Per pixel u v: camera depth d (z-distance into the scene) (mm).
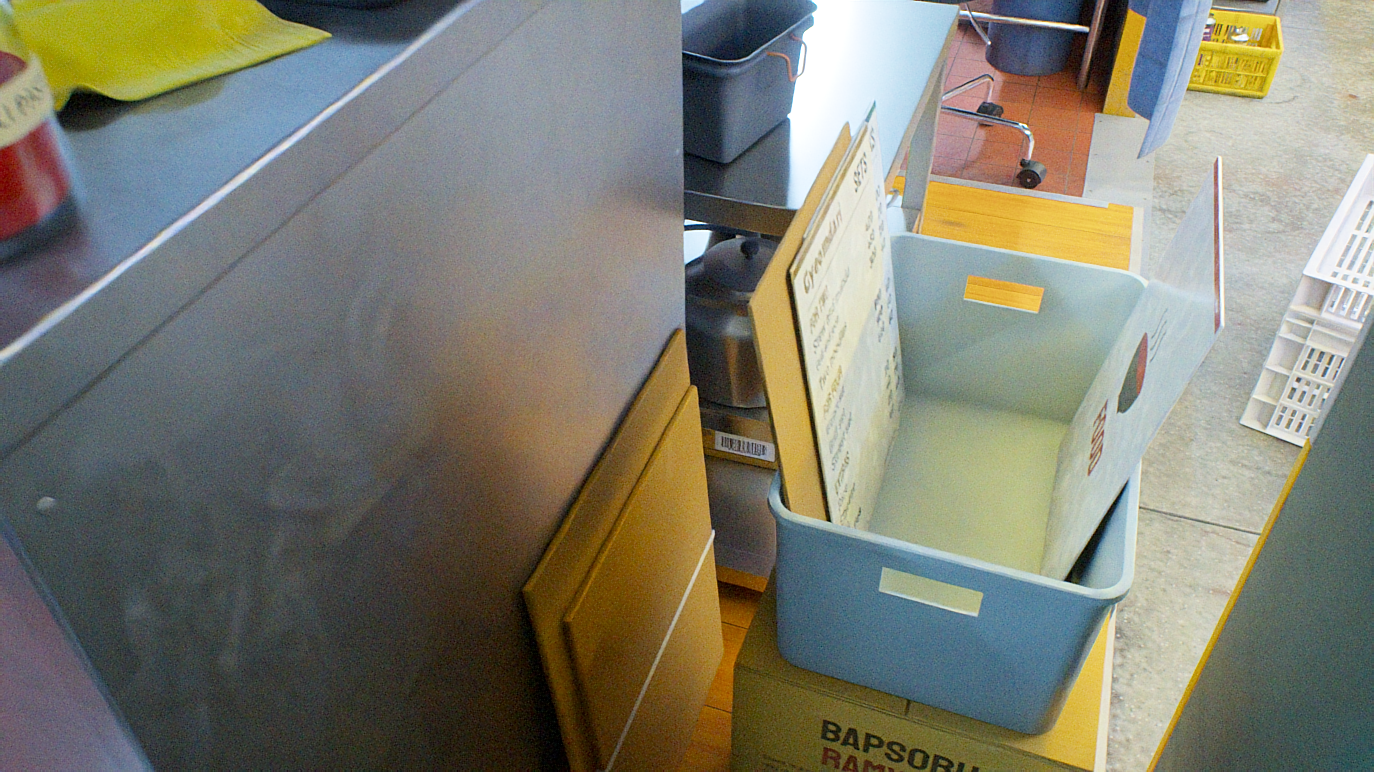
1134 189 3200
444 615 854
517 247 840
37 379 429
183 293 495
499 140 776
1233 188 3202
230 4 629
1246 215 3087
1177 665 1942
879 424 1020
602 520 1134
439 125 695
